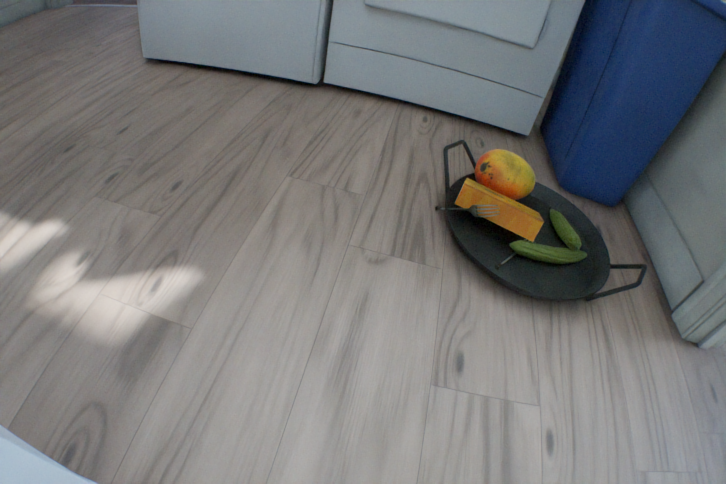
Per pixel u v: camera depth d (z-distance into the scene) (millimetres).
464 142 864
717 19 554
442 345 580
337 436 455
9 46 1283
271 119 993
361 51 1082
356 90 1216
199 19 1054
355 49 1081
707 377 592
